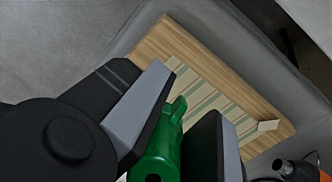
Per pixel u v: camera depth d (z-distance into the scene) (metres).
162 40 0.273
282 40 1.063
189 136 0.067
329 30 0.267
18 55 1.213
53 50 1.181
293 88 0.318
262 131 0.340
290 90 0.320
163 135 0.052
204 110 0.325
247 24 0.292
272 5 0.977
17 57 1.220
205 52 0.280
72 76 1.265
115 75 0.051
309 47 0.978
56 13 1.067
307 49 0.981
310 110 0.337
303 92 0.320
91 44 1.148
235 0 0.980
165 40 0.273
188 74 0.295
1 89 1.359
